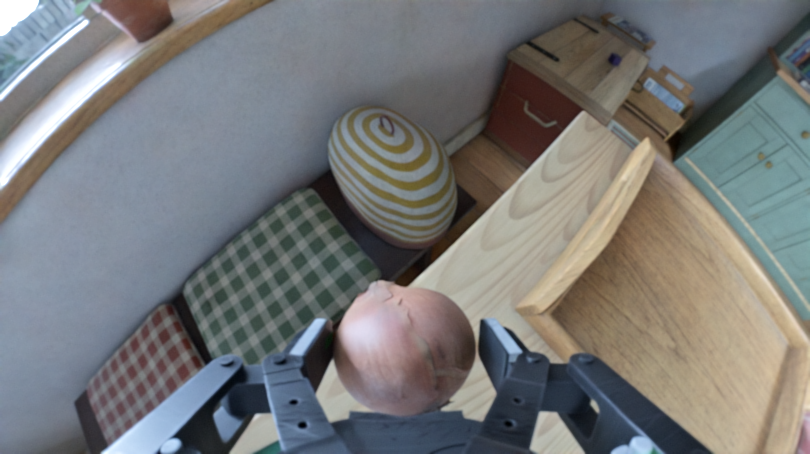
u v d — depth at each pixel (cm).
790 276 76.1
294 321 48.0
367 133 44.1
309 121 53.1
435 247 104.5
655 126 128.4
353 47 46.5
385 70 57.3
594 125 32.2
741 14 63.9
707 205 22.9
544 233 25.8
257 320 48.2
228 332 46.6
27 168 16.1
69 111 18.2
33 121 19.1
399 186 42.9
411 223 47.1
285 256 53.7
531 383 6.1
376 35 47.7
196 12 24.0
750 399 15.0
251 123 43.0
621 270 23.0
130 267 39.6
